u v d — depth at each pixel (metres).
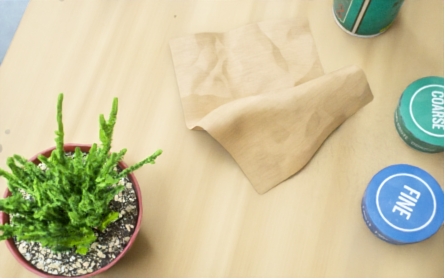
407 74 0.590
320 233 0.537
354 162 0.559
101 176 0.398
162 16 0.608
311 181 0.552
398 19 0.610
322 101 0.529
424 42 0.602
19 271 0.522
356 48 0.599
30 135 0.564
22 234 0.418
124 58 0.592
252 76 0.580
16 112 0.571
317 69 0.588
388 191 0.520
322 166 0.557
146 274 0.523
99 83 0.582
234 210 0.542
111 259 0.453
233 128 0.526
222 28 0.604
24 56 0.591
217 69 0.581
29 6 0.610
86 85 0.581
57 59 0.590
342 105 0.543
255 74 0.580
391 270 0.527
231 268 0.525
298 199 0.547
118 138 0.564
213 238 0.534
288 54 0.588
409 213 0.514
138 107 0.574
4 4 1.642
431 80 0.556
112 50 0.594
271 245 0.532
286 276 0.524
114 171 0.418
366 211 0.517
